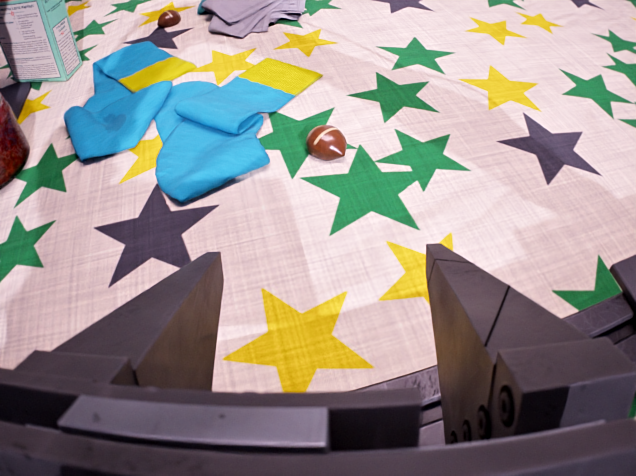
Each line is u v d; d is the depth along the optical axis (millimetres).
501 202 303
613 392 64
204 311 133
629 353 181
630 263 208
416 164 332
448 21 500
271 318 253
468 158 334
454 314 111
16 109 421
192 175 316
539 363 72
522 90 398
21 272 281
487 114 372
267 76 418
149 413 60
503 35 478
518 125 361
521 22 506
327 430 57
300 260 279
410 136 354
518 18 515
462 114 372
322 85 408
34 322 254
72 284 273
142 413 60
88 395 64
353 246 284
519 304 101
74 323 254
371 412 61
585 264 265
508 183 315
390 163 333
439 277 129
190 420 59
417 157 337
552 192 308
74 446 51
